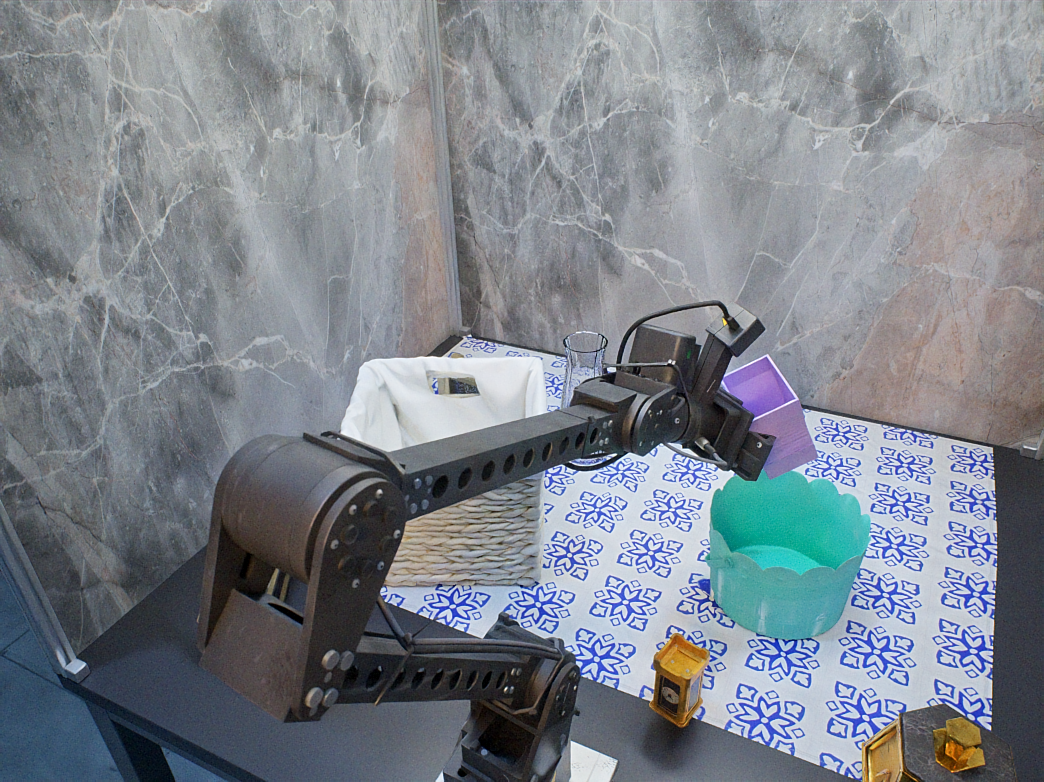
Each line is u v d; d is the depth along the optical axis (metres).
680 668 0.835
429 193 1.485
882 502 1.179
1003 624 0.981
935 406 1.304
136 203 0.930
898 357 1.292
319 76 1.158
